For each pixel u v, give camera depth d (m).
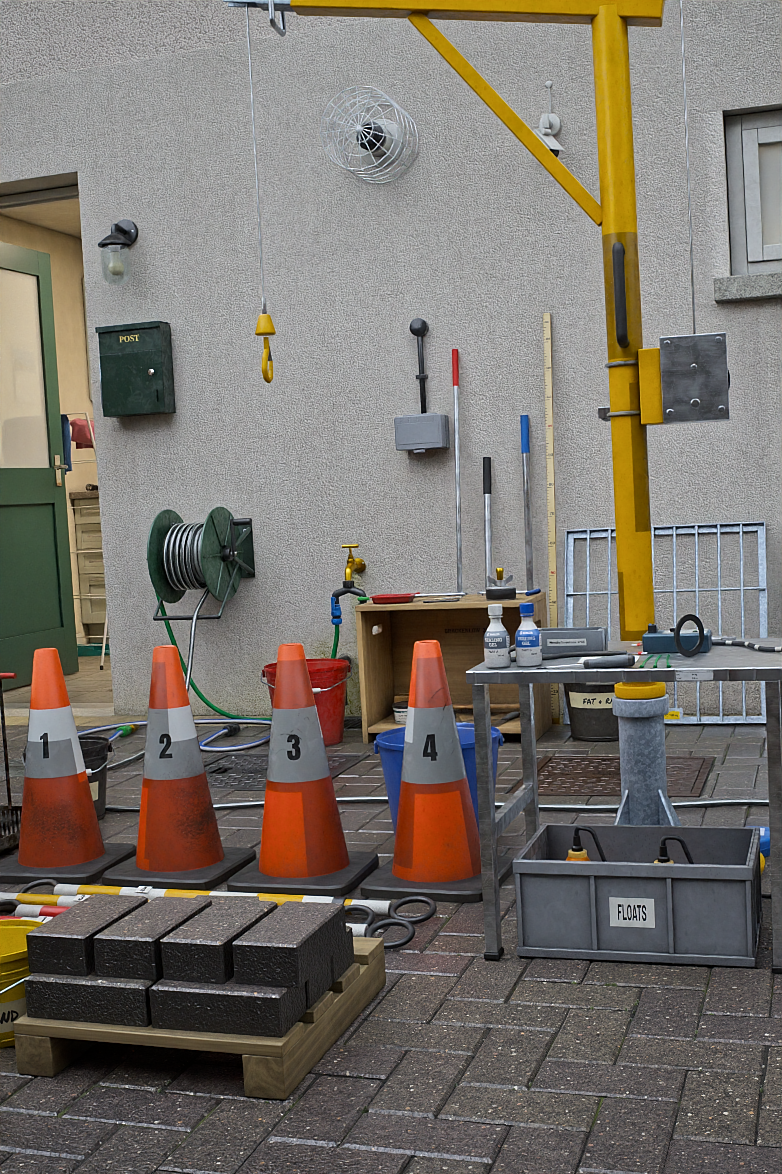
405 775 2.751
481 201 4.668
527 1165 1.600
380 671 4.523
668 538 4.576
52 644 6.509
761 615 4.406
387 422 4.840
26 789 3.008
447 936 2.451
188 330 5.042
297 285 4.898
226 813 3.519
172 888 2.837
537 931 2.310
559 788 3.602
